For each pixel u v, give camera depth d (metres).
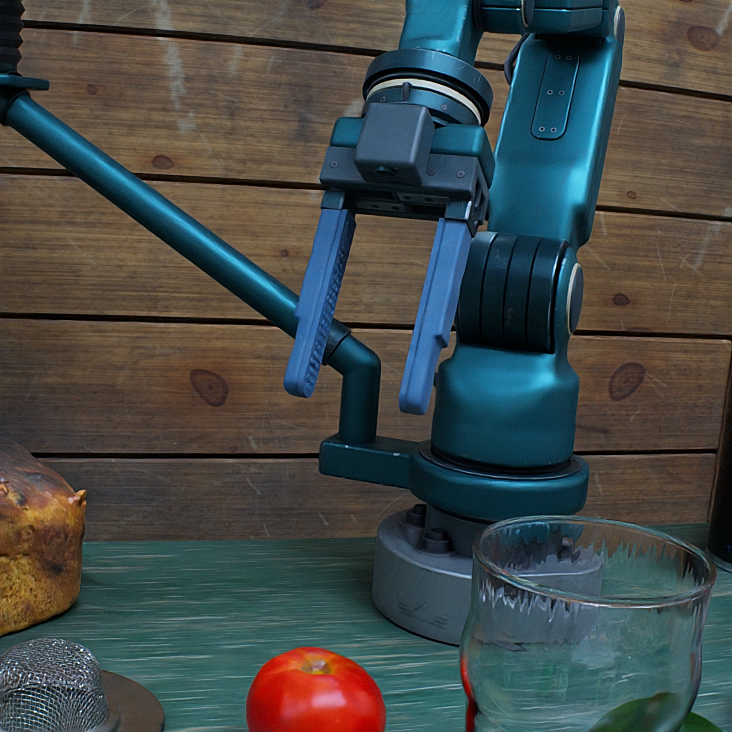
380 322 1.088
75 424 1.019
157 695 0.552
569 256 0.649
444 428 0.666
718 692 0.596
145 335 1.023
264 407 1.070
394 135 0.533
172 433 1.048
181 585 0.701
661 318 1.181
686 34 1.127
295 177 1.036
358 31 1.026
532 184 0.688
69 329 1.001
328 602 0.694
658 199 1.153
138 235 1.003
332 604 0.692
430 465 0.662
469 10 0.581
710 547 0.821
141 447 1.041
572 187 0.681
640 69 1.119
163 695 0.552
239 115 1.010
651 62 1.121
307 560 0.766
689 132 1.150
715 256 1.187
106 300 1.006
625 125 1.126
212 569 0.734
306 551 0.784
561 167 0.689
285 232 1.043
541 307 0.634
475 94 0.564
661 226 1.160
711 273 1.190
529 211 0.683
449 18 0.577
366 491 1.118
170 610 0.661
